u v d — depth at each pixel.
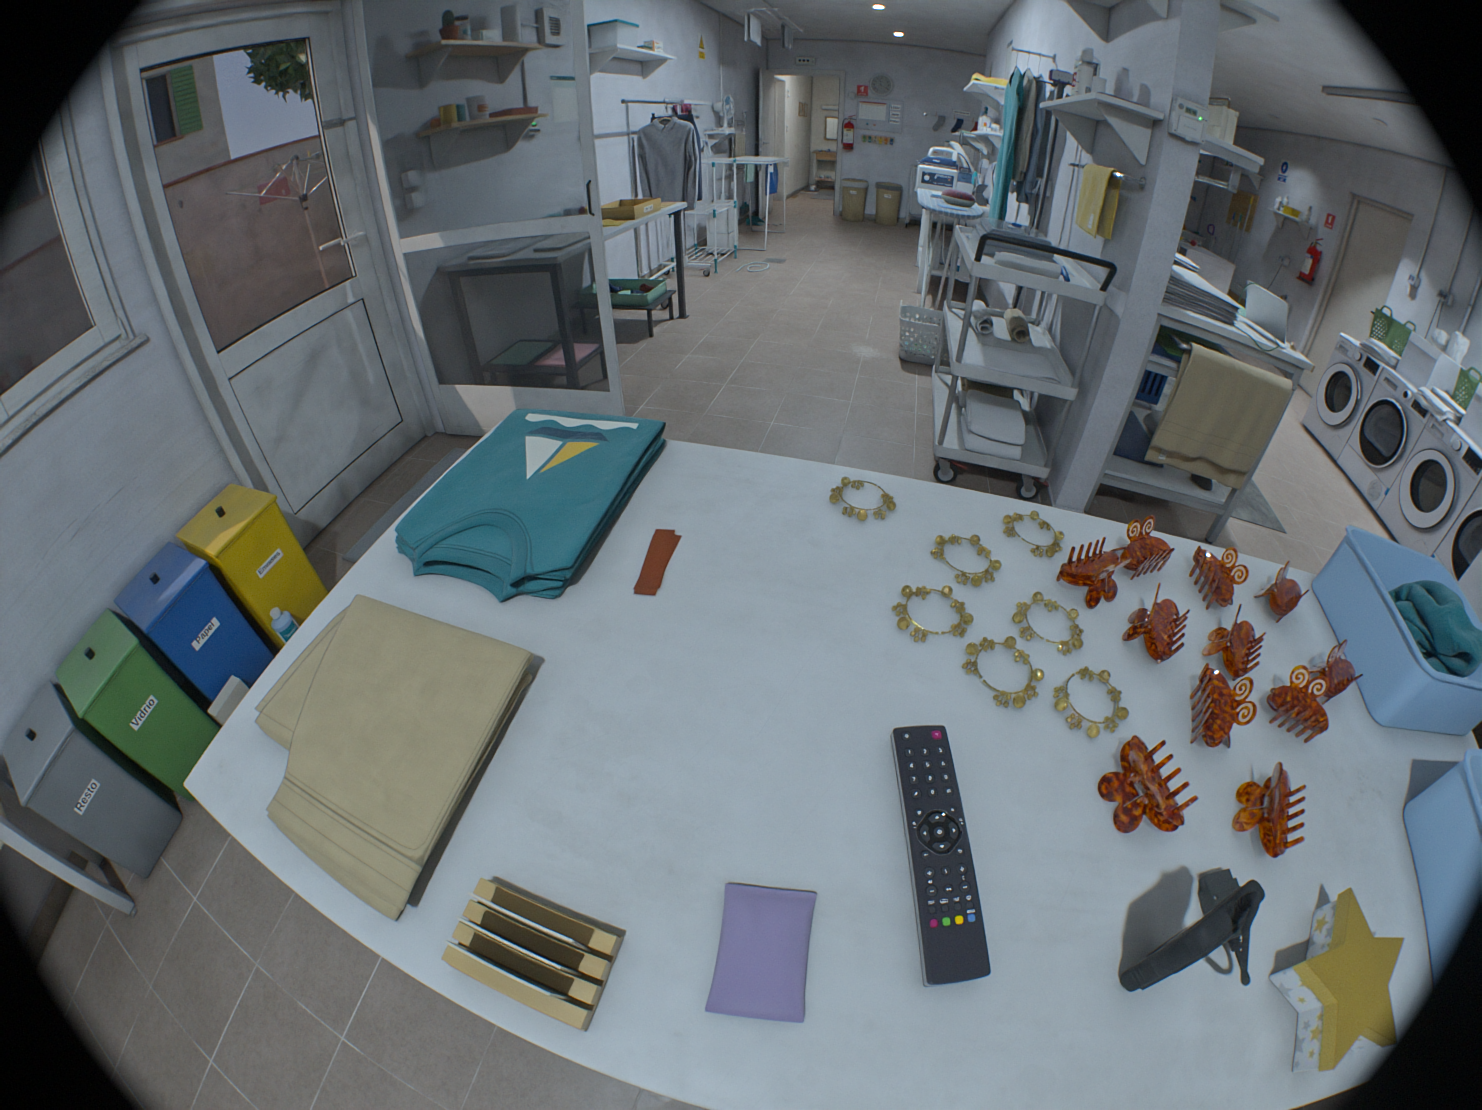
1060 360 1.867
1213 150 0.990
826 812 0.429
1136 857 0.368
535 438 0.790
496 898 0.348
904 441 2.350
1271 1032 0.216
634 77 3.105
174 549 1.136
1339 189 2.424
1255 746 0.425
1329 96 1.543
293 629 1.358
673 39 3.393
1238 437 1.443
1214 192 4.673
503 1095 0.704
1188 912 0.321
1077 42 1.498
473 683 0.484
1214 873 0.328
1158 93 0.947
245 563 1.237
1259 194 3.725
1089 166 1.387
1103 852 0.378
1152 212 1.129
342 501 2.034
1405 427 1.765
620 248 3.703
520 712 0.497
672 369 2.895
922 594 0.600
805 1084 0.271
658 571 0.632
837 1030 0.300
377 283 1.916
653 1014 0.310
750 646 0.558
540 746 0.471
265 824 0.379
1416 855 0.262
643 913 0.367
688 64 3.778
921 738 0.454
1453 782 0.241
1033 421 2.186
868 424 2.453
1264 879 0.321
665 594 0.610
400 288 1.969
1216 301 1.331
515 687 0.487
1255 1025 0.227
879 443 2.334
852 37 5.015
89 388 0.809
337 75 1.268
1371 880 0.275
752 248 5.084
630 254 3.872
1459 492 1.342
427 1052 0.742
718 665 0.541
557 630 0.572
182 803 1.037
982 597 0.601
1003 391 2.170
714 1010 0.306
